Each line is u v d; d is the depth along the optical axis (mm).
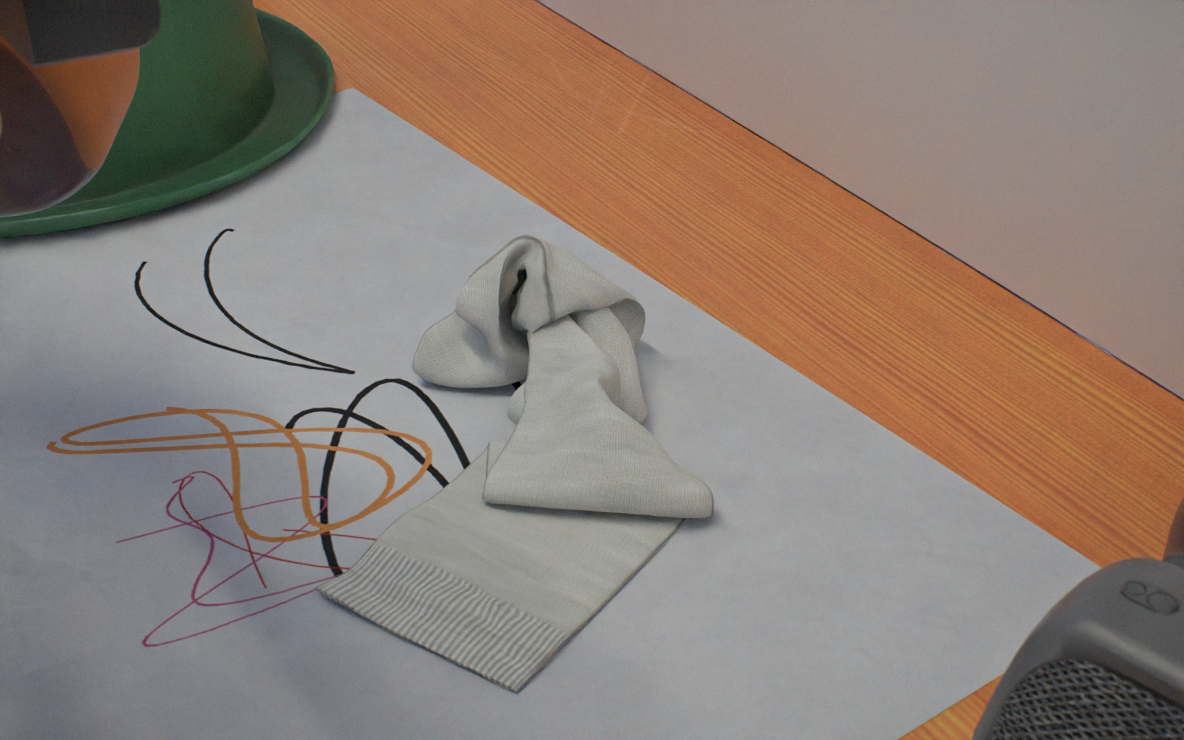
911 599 540
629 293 625
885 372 639
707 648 523
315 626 530
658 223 724
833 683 511
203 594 541
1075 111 628
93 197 731
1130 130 610
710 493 566
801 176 757
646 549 556
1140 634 396
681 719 500
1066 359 646
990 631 529
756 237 715
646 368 640
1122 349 643
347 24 882
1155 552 558
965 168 684
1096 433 609
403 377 635
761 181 753
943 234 705
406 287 684
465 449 601
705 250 707
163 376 635
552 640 521
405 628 526
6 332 657
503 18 888
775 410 620
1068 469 593
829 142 747
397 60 848
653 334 658
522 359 624
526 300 613
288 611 535
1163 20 584
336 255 702
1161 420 616
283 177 754
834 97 736
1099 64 613
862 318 668
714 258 702
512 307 635
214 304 673
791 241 713
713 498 565
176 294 679
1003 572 550
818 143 753
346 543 561
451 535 556
